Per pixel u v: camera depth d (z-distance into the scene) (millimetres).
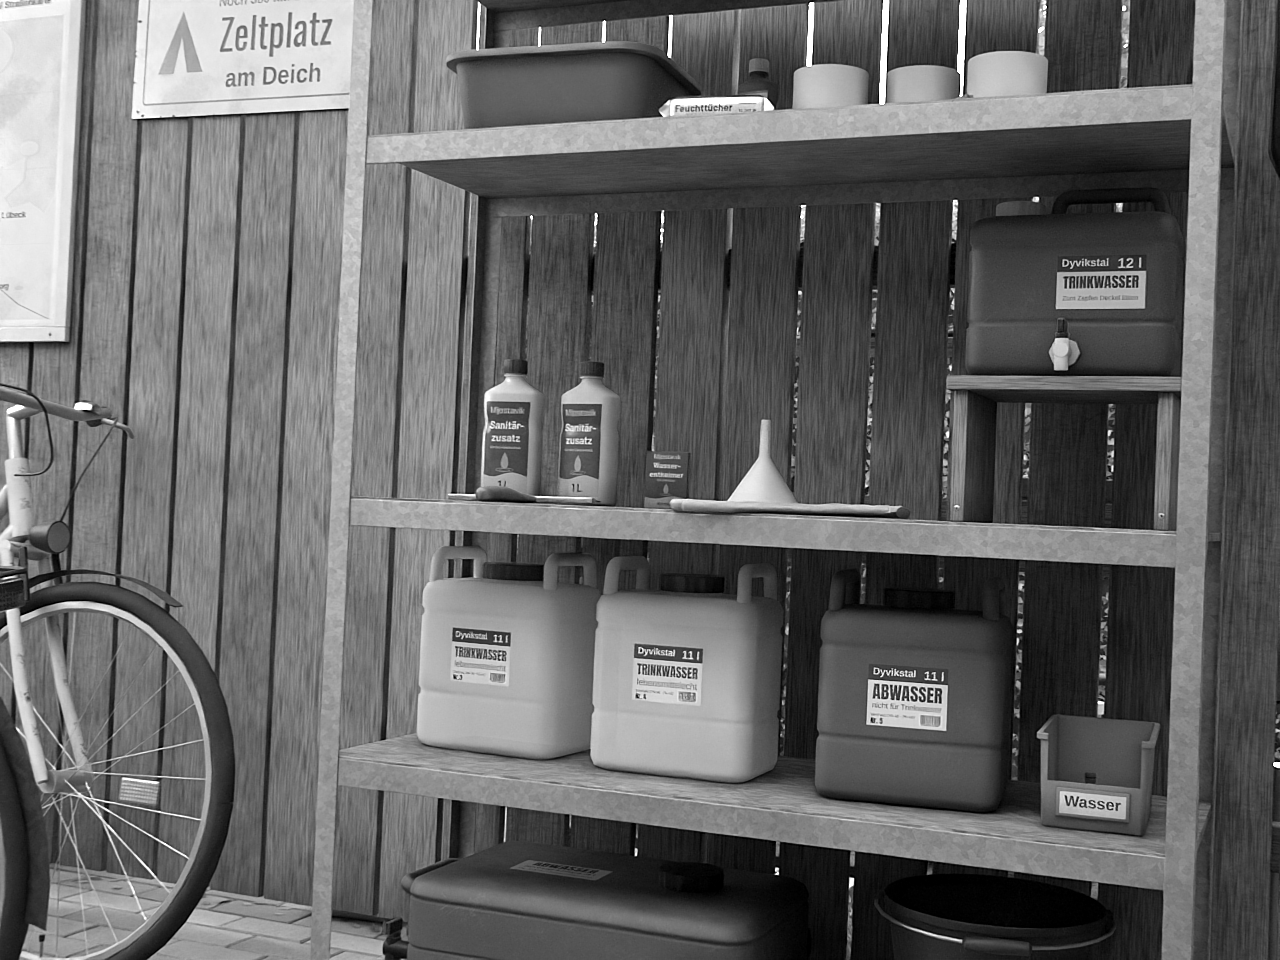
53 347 3337
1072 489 2507
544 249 2890
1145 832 2100
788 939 2422
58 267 3316
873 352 2884
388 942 2490
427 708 2559
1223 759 2406
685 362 2774
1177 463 2266
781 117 2194
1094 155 2338
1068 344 2198
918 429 2608
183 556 3186
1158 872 1966
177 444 3219
